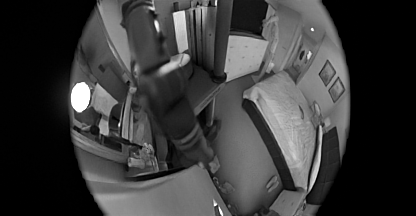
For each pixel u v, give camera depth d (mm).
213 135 968
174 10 623
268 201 512
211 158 139
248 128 1254
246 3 699
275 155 795
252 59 1583
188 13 232
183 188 133
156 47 81
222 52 257
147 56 73
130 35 51
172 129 100
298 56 2595
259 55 1588
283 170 609
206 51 323
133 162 209
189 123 113
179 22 612
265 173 820
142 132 388
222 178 867
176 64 108
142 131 391
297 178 324
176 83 100
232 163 979
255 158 984
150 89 72
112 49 222
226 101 1526
